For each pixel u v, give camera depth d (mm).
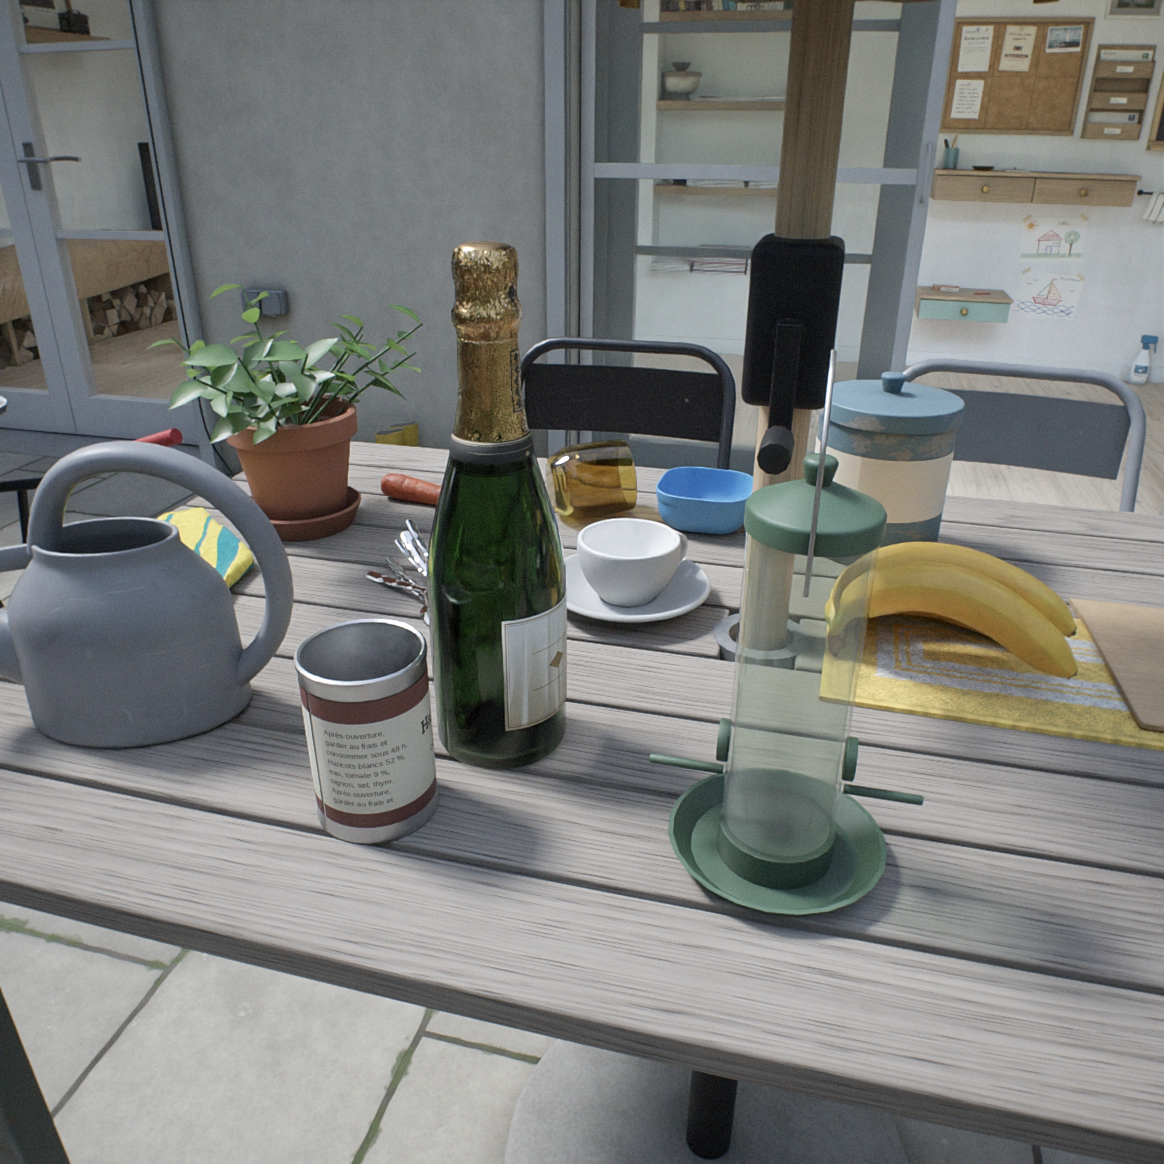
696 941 481
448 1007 462
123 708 611
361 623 561
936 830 558
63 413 3732
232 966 1373
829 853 516
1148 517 1019
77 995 1321
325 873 523
